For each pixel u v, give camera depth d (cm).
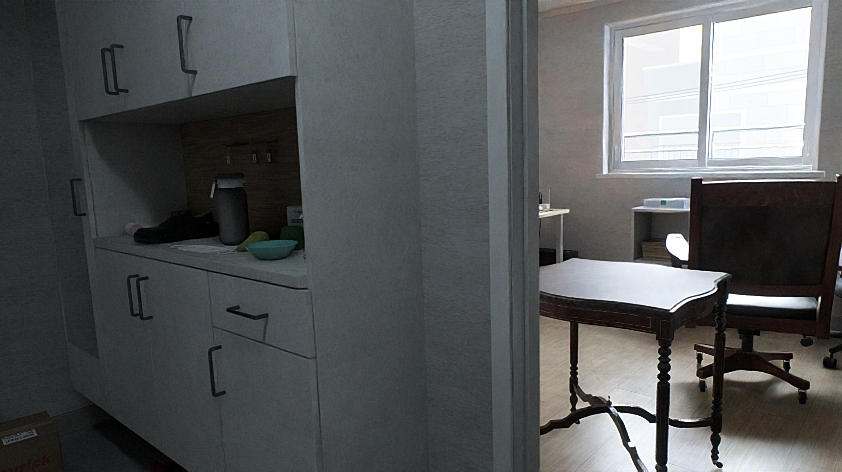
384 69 134.1
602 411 198.0
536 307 139.7
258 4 119.0
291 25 114.3
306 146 119.0
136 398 197.3
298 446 131.4
